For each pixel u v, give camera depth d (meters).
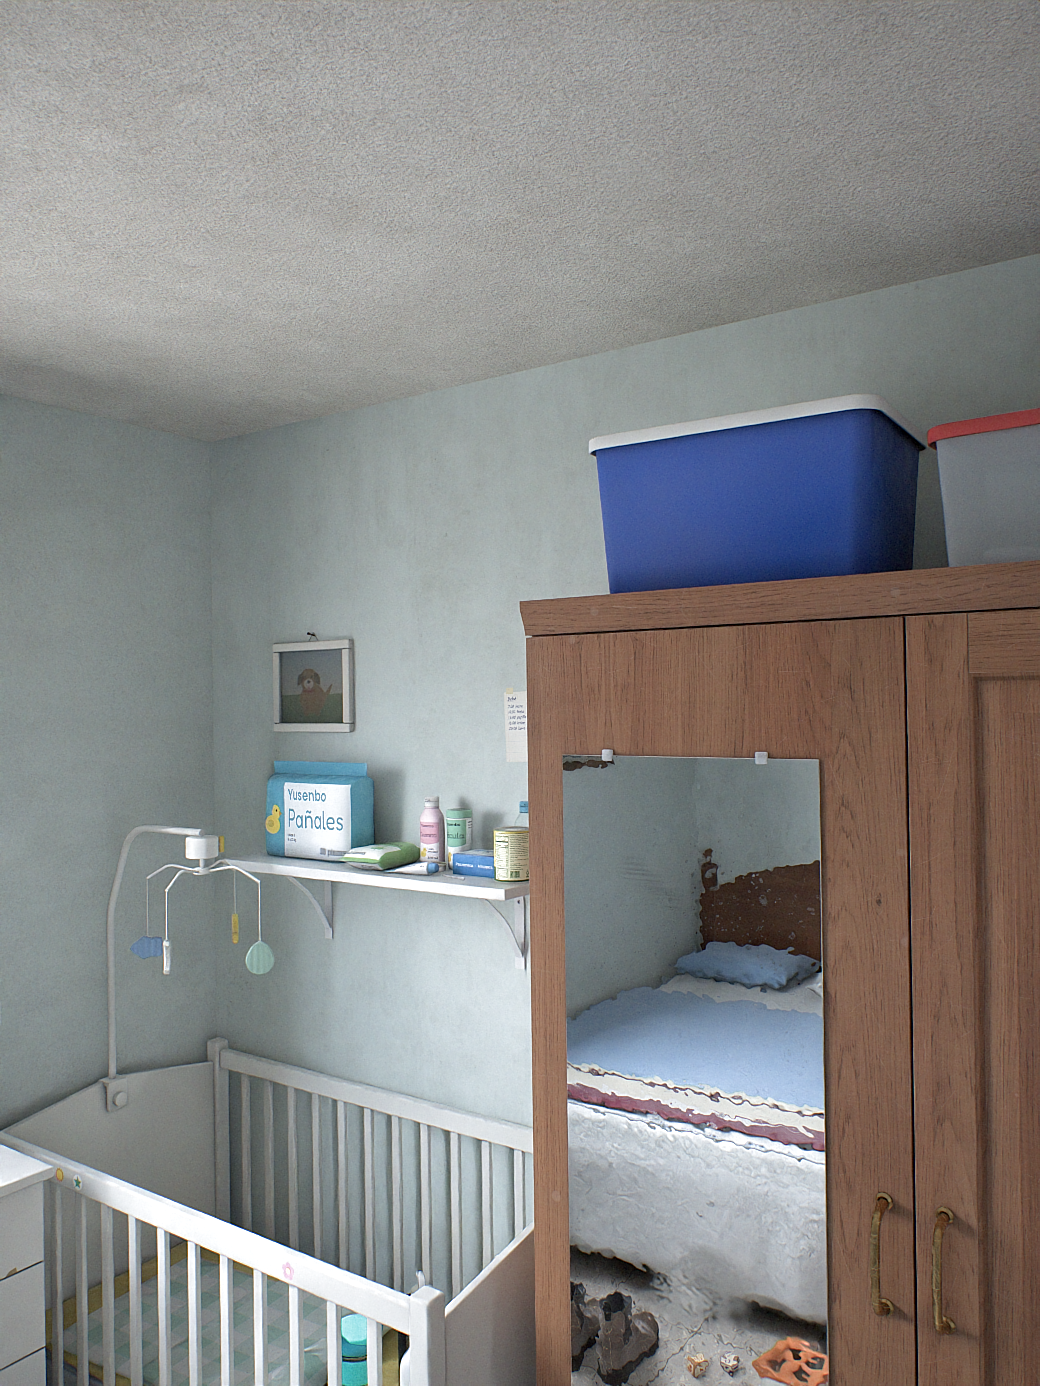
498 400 2.315
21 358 2.149
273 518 2.717
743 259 1.717
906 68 1.198
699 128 1.320
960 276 1.774
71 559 2.521
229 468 2.814
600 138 1.340
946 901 1.260
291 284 1.793
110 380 2.304
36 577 2.448
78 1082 2.509
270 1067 2.629
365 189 1.465
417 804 2.442
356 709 2.551
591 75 1.204
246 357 2.166
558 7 1.085
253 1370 2.059
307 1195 2.642
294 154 1.368
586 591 2.187
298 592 2.665
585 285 1.816
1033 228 1.614
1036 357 1.707
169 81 1.203
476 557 2.348
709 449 1.537
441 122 1.298
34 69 1.176
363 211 1.531
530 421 2.267
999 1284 1.231
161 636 2.721
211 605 2.852
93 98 1.234
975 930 1.242
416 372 2.281
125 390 2.378
